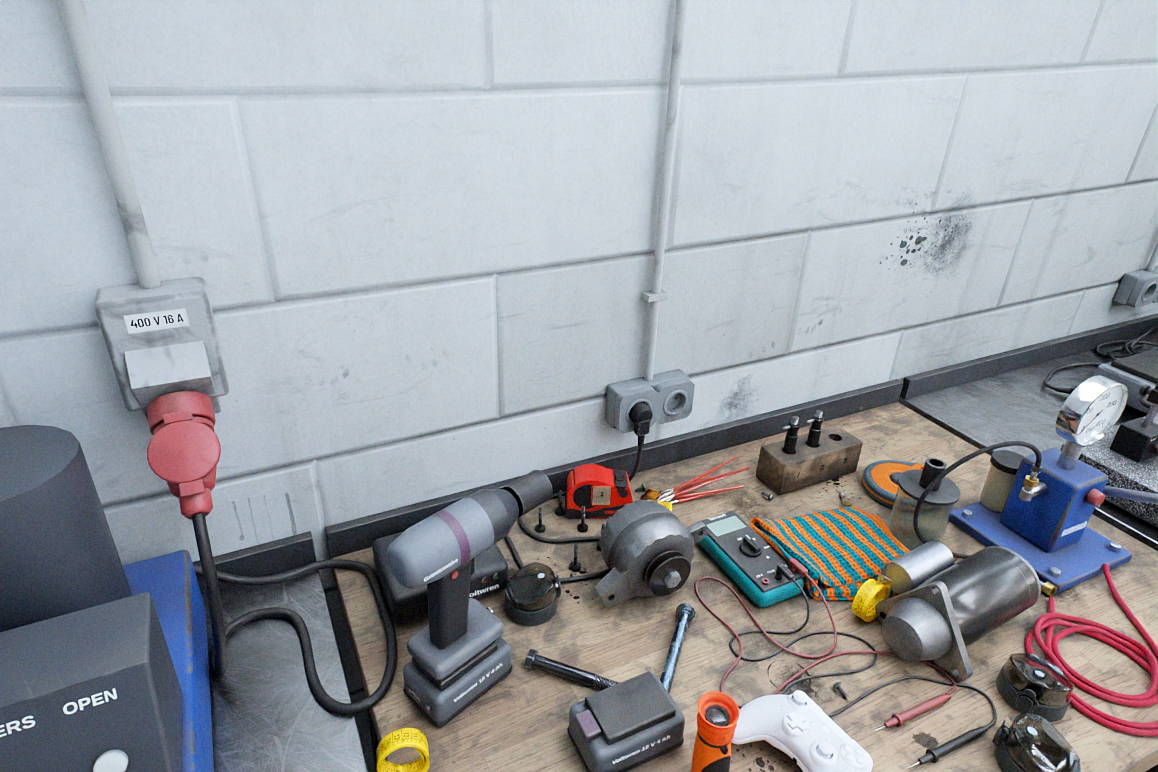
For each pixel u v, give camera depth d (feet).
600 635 3.334
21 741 1.980
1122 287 6.042
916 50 4.053
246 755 2.794
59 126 2.535
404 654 3.212
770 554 3.669
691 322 4.198
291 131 2.846
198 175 2.774
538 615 3.346
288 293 3.110
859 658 3.274
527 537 3.904
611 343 4.004
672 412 4.217
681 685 3.113
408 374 3.531
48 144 2.543
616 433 4.319
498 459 4.008
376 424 3.574
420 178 3.143
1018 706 3.038
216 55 2.639
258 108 2.765
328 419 3.448
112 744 2.065
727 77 3.598
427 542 2.562
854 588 3.603
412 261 3.290
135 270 2.822
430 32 2.913
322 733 2.876
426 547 2.552
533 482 2.936
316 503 3.621
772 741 2.813
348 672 4.200
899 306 4.968
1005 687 3.107
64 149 2.568
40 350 2.804
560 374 3.941
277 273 3.054
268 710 2.960
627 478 4.040
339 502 3.677
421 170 3.131
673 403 4.242
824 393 5.023
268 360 3.198
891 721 2.965
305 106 2.830
